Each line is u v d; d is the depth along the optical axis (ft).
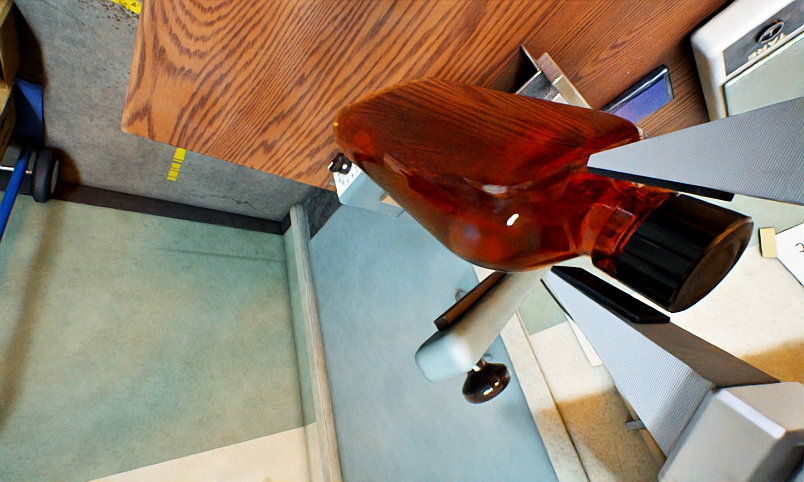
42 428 3.205
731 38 1.096
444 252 3.365
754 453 0.178
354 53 0.956
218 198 5.363
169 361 4.122
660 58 1.290
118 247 4.393
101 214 4.461
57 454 3.183
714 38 1.125
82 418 3.407
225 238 5.447
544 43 1.094
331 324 4.760
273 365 4.910
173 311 4.428
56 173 3.922
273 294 5.492
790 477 0.180
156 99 0.920
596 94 1.369
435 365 0.953
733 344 1.708
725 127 0.214
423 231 3.627
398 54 0.993
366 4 0.854
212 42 0.836
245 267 5.415
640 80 1.360
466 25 0.972
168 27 0.785
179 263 4.786
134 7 3.013
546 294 2.446
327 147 1.233
